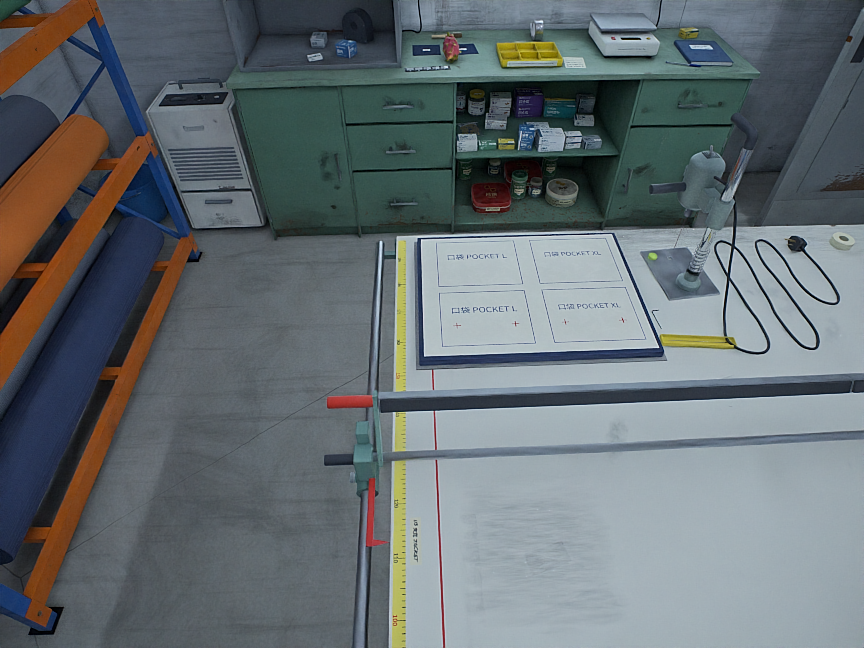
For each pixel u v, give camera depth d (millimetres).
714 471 1041
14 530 1546
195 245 2765
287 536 1806
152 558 1755
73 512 1734
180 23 2590
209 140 2553
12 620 1620
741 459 1058
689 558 929
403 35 2619
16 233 1633
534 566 923
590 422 1120
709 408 1141
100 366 2010
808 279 1417
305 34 2587
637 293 1349
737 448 1075
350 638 1595
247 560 1752
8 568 1728
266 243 2879
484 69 2331
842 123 2436
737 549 938
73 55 2671
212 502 1888
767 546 941
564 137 2585
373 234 2925
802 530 959
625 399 947
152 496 1903
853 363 1221
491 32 2641
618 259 1437
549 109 2853
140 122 2245
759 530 960
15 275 1696
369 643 1585
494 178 3166
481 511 991
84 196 2820
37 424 1717
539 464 1056
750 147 1096
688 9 2637
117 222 3021
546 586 900
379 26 2588
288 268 2739
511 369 1217
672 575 910
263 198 2700
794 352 1245
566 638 846
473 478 1036
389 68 2344
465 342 1240
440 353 1218
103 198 1967
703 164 1227
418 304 1351
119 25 2581
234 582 1704
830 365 1218
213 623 1622
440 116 2423
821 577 903
